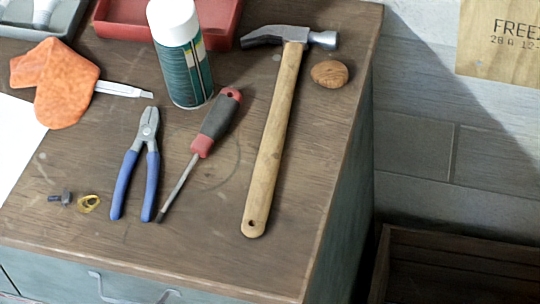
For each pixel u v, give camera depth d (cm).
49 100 154.0
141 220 142.6
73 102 153.4
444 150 187.5
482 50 157.1
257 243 140.0
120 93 153.1
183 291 148.0
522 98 167.9
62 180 147.9
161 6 137.1
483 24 151.9
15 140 152.0
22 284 165.1
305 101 150.0
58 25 161.2
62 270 154.5
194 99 149.2
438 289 222.7
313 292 156.3
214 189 144.7
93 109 153.2
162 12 136.6
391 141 189.9
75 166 148.8
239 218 142.1
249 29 157.3
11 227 145.1
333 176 143.7
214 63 154.9
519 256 205.4
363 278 218.0
